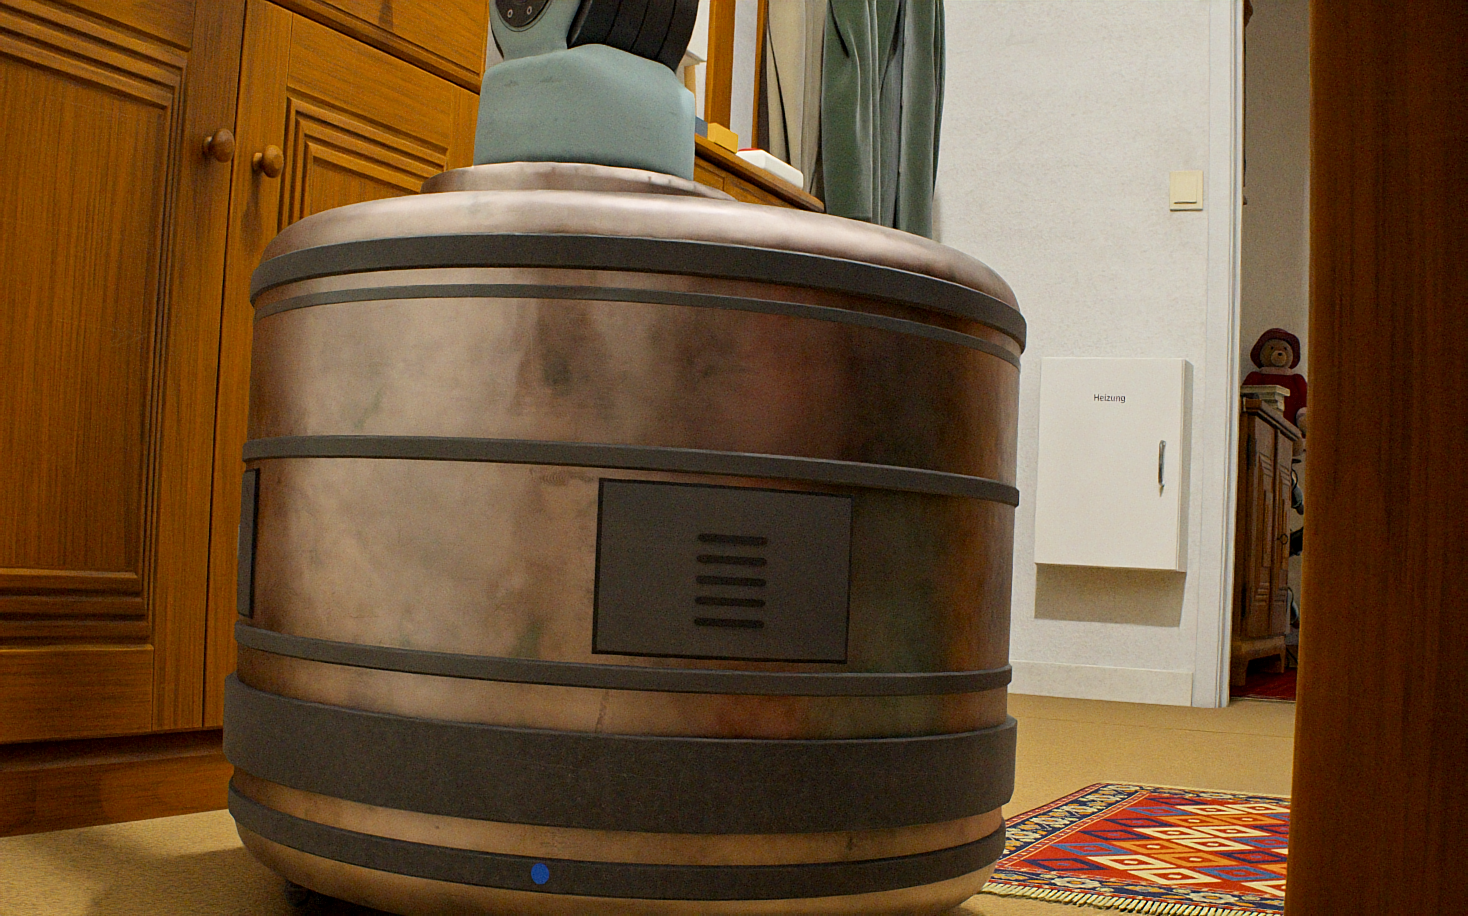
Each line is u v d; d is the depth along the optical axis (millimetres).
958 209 4085
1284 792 2245
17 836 1384
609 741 992
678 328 1009
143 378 1496
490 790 996
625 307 1006
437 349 1024
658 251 1005
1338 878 252
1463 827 244
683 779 997
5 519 1351
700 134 2521
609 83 1252
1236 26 3834
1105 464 3773
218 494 1606
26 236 1360
